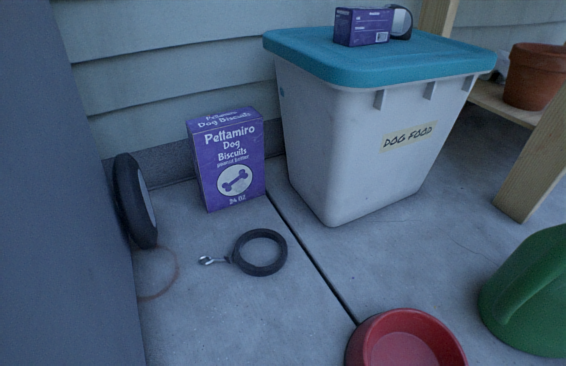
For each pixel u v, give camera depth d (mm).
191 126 564
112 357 251
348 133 456
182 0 543
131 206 466
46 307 163
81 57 508
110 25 506
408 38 550
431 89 459
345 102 418
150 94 614
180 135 702
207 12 575
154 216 621
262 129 615
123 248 469
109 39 517
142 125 648
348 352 410
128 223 468
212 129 558
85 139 377
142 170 706
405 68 388
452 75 445
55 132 257
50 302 170
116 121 617
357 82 374
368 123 458
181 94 645
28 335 140
